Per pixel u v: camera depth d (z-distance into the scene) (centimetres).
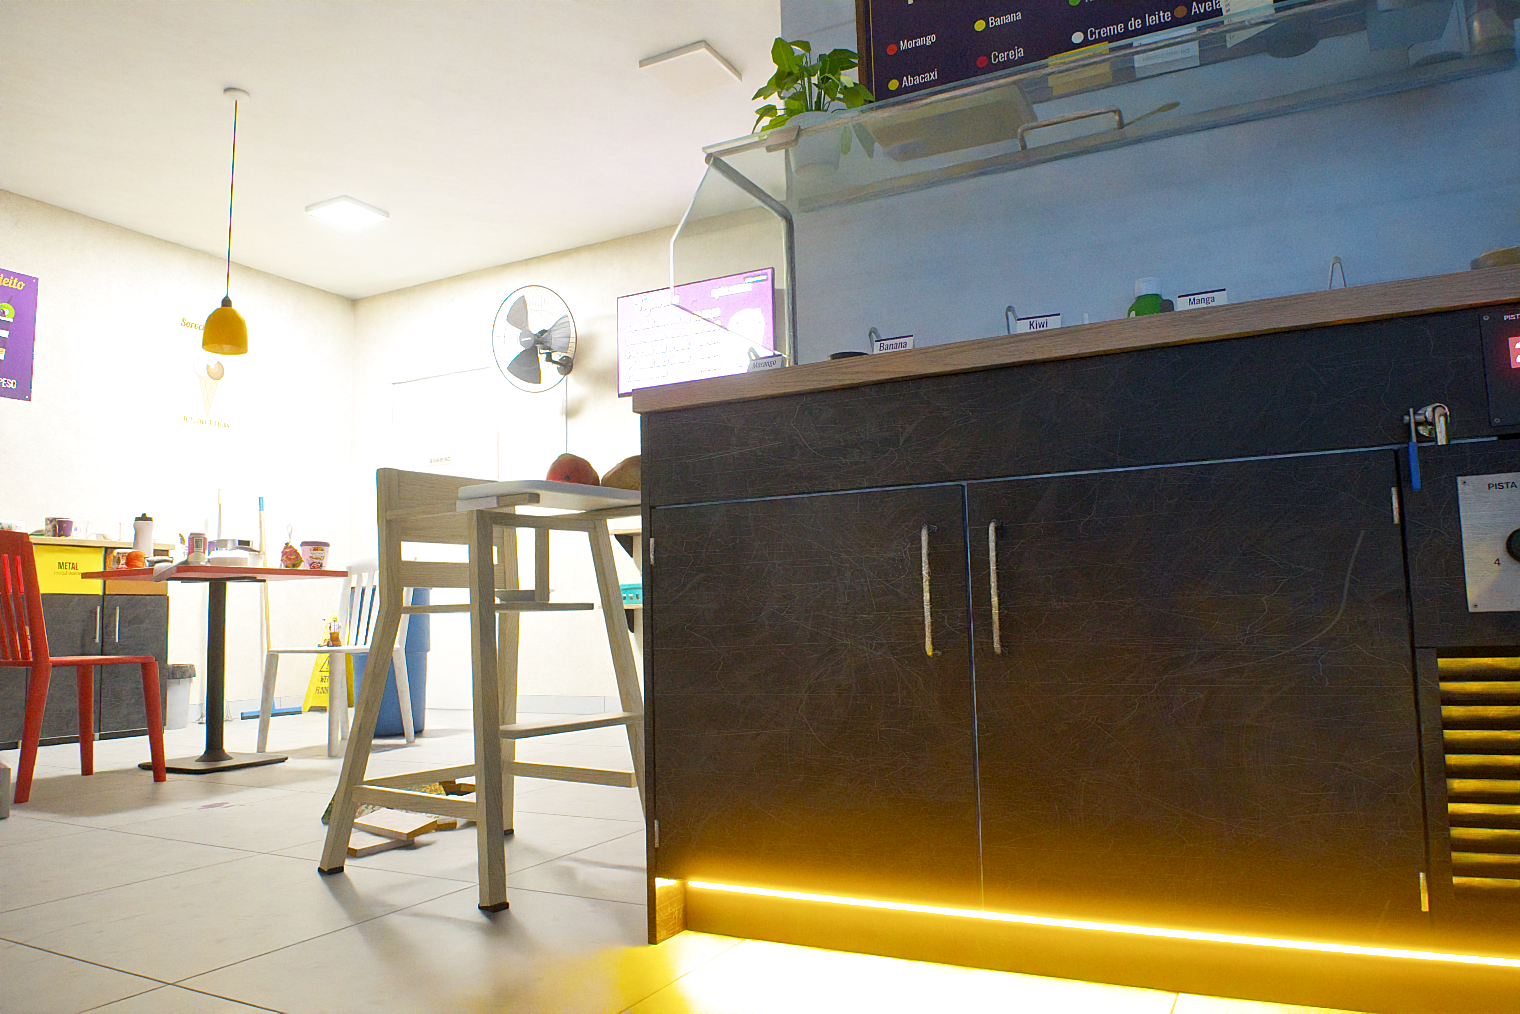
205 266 600.4
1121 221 209.7
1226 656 131.0
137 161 478.8
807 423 160.9
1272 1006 131.6
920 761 148.3
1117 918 134.3
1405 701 121.4
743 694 162.2
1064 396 143.1
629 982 148.8
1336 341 128.0
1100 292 210.6
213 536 594.1
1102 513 139.5
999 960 149.4
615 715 221.9
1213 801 130.3
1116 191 210.7
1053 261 215.5
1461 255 181.5
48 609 466.5
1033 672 142.0
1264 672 128.8
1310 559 127.4
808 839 155.2
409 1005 140.7
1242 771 129.0
